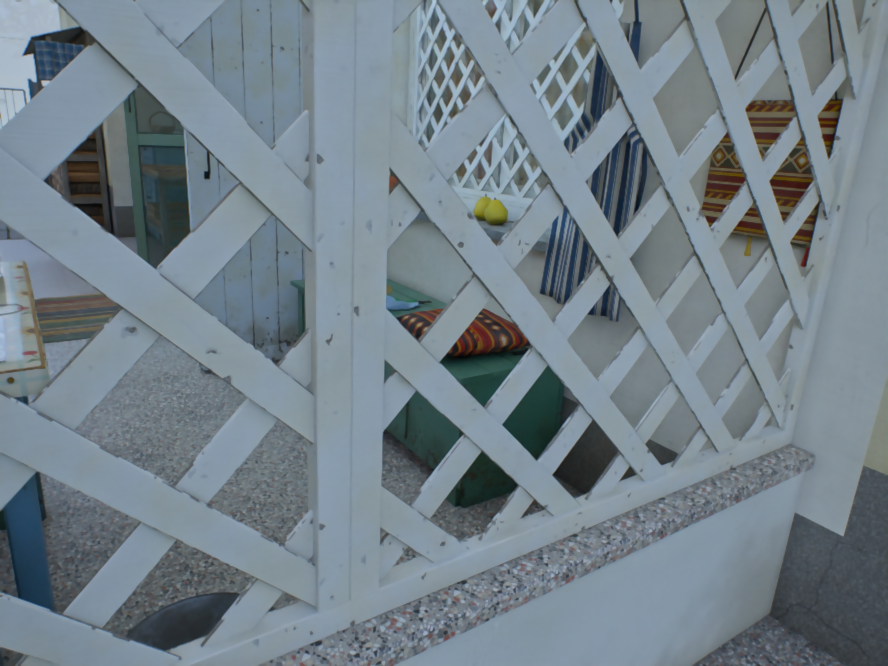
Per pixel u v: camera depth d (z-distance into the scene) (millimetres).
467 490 1977
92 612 684
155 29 563
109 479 648
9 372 973
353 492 815
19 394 985
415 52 2948
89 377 618
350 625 875
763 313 1517
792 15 1082
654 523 1156
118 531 1791
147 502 677
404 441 2220
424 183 760
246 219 661
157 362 3051
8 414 581
